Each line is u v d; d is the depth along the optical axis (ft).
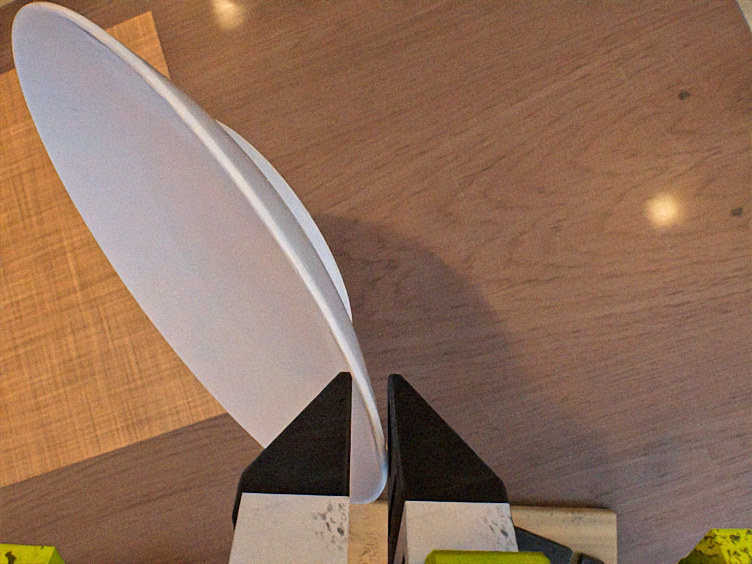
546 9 1.457
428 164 1.445
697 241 1.343
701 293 1.328
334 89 1.501
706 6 1.408
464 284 1.398
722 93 1.377
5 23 1.656
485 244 1.403
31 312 1.524
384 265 1.428
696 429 1.293
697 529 1.267
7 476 1.477
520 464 1.331
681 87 1.391
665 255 1.348
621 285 1.352
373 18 1.512
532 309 1.371
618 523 1.289
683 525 1.272
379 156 1.464
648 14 1.423
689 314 1.325
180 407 1.442
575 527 1.263
